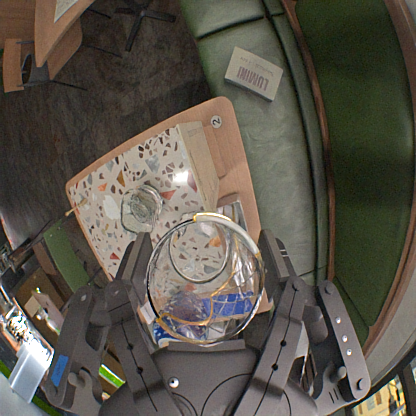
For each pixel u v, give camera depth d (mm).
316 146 664
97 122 1210
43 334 1611
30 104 1195
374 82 250
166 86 1075
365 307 459
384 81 214
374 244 406
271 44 550
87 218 587
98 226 590
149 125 1180
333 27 295
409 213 239
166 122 438
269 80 552
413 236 224
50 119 1239
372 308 408
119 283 76
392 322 287
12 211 1948
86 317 59
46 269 1390
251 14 517
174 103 1110
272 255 92
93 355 55
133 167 491
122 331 53
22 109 1223
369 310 427
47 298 1057
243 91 637
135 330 54
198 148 312
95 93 1127
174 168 477
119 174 505
